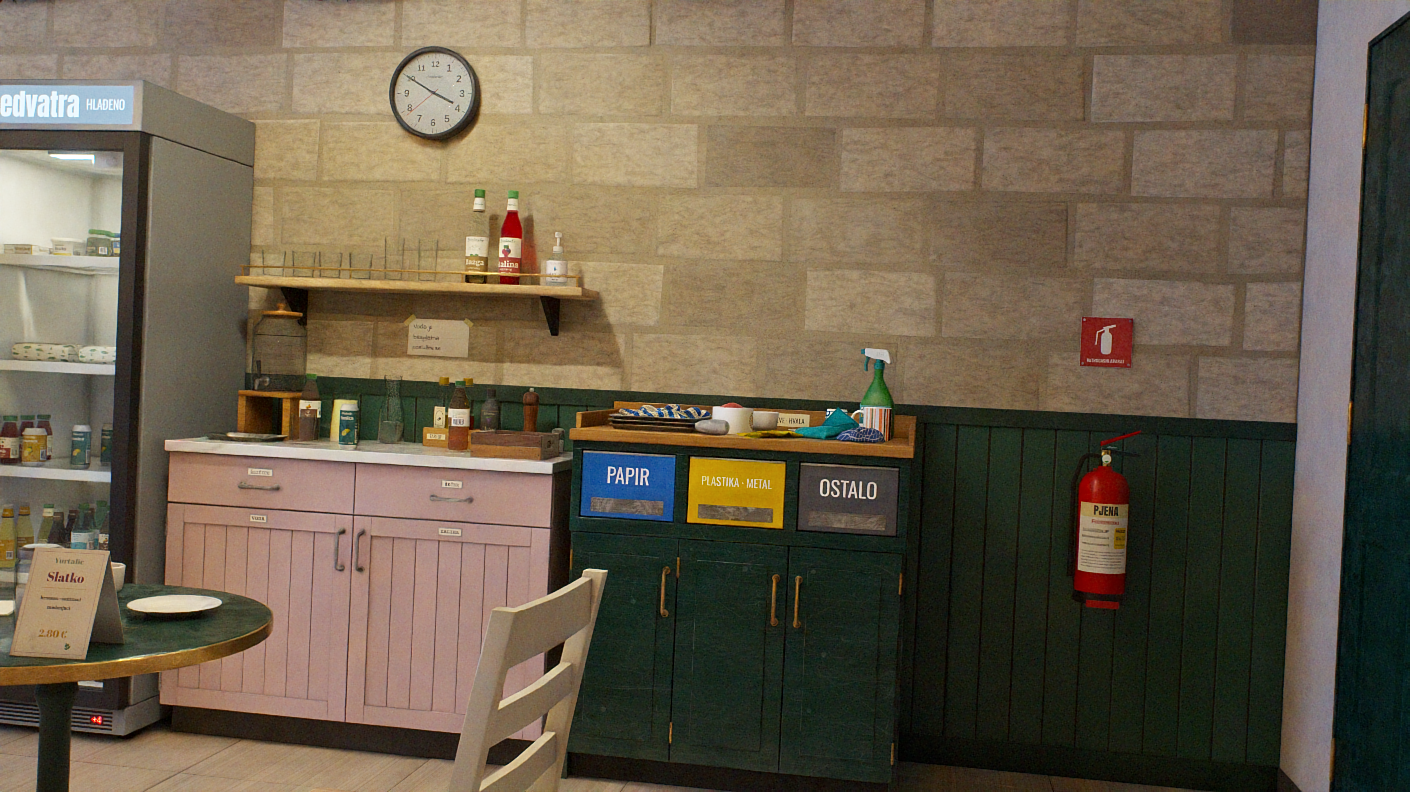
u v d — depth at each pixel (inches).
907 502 131.19
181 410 151.44
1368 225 122.96
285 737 147.15
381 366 162.60
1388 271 117.28
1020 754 148.43
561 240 158.30
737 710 134.27
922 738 150.42
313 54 164.04
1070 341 147.66
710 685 134.77
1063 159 147.66
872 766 131.95
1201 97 144.89
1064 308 147.71
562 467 141.62
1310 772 132.59
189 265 151.67
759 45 153.86
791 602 133.36
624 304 156.99
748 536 134.13
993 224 149.09
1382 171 120.18
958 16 149.62
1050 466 147.99
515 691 139.74
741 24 154.21
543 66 158.66
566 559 145.57
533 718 68.33
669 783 138.10
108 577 67.98
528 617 64.80
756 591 133.85
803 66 152.98
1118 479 140.92
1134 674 146.41
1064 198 147.70
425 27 161.39
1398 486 112.11
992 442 149.14
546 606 66.89
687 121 155.52
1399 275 114.49
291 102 164.72
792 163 153.22
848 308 152.13
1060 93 147.63
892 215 151.11
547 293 150.41
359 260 163.01
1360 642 120.53
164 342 147.42
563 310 158.37
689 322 155.56
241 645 72.76
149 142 142.83
